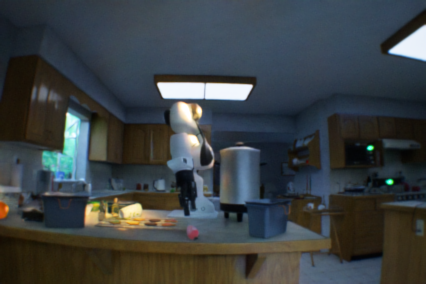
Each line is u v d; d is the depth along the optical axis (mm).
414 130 3413
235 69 2885
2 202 950
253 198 1299
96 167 3889
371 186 3443
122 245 829
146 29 2064
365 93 3387
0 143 1753
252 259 956
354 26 1838
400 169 3639
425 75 2530
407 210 1566
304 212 3571
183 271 1057
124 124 4448
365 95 3471
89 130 3615
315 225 3546
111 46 2331
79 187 3273
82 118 3526
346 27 1871
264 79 3148
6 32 1701
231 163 1323
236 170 1306
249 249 836
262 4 1704
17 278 1024
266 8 1748
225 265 1064
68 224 934
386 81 2875
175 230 1046
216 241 865
